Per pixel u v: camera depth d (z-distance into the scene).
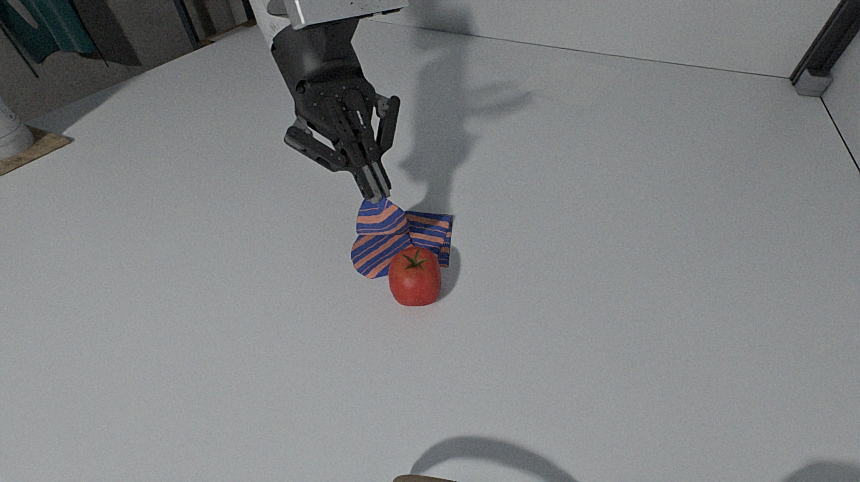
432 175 0.602
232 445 0.334
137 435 0.340
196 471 0.321
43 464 0.326
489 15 0.984
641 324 0.416
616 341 0.402
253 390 0.367
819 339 0.405
